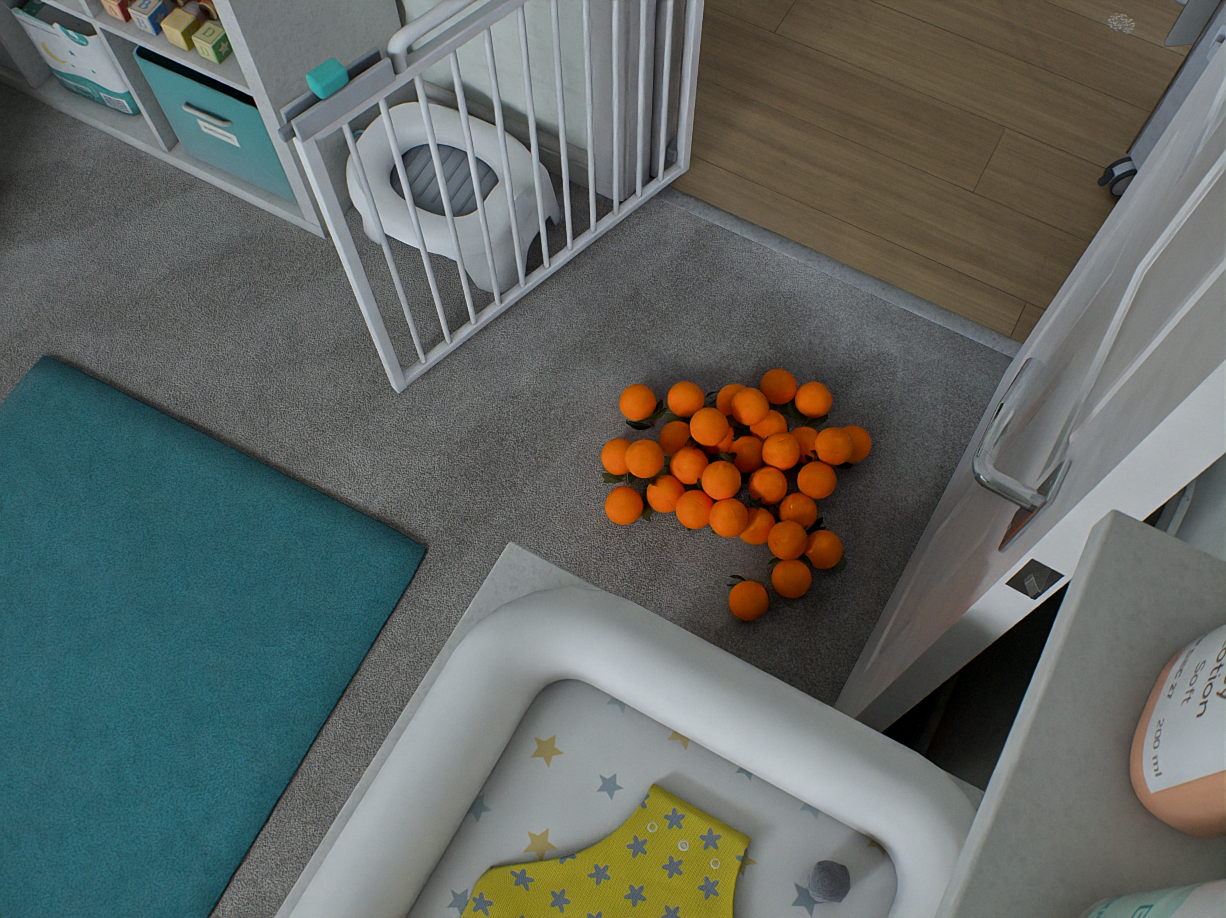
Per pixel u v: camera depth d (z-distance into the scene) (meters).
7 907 1.637
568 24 1.831
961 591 0.994
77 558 1.865
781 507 1.860
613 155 1.945
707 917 0.797
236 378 2.018
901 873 0.798
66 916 1.632
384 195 1.970
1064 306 1.551
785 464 1.856
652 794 0.831
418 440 1.964
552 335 2.051
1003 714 1.285
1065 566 0.751
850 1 2.393
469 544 1.884
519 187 1.956
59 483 1.923
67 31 2.013
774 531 1.809
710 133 2.244
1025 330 2.051
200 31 1.786
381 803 0.796
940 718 1.665
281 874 1.667
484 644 0.843
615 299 2.082
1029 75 2.306
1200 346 0.575
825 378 2.011
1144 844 0.320
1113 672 0.341
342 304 2.081
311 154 1.377
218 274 2.111
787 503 1.851
